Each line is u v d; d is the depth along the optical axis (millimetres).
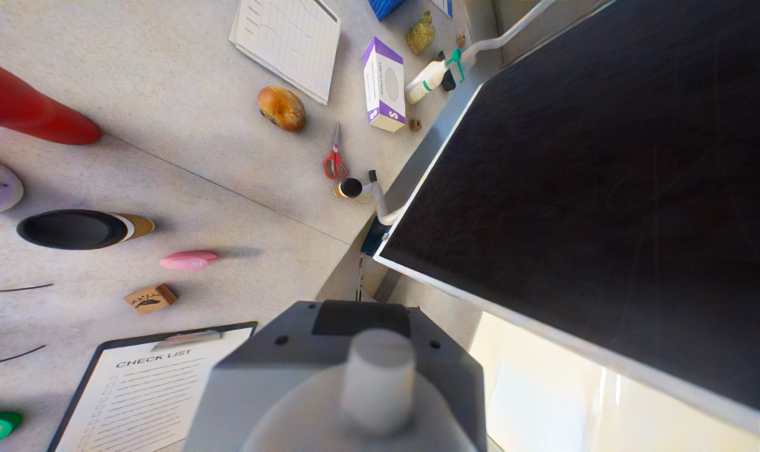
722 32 92
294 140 391
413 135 653
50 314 230
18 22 193
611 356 57
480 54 2867
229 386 57
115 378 271
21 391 225
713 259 55
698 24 104
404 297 1678
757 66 75
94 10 220
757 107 68
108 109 236
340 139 463
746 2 93
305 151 410
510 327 1029
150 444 307
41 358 230
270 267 396
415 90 557
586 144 105
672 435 583
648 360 52
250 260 369
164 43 258
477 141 190
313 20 367
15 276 212
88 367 254
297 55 358
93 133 225
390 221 343
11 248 208
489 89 255
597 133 105
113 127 241
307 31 363
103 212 203
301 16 352
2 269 206
